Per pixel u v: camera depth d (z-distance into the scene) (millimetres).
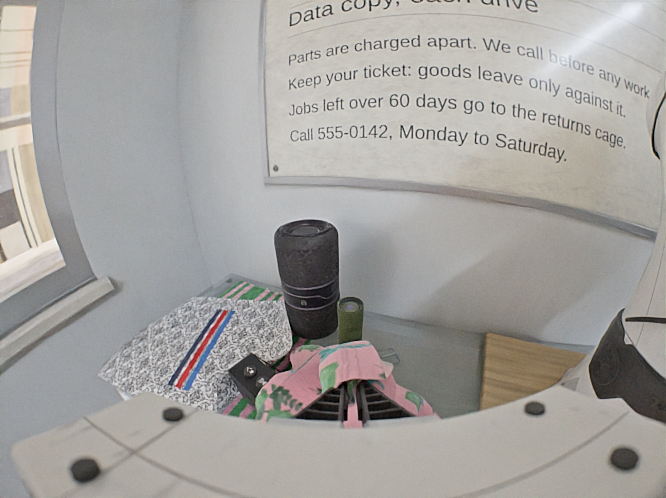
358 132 262
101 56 166
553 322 254
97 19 116
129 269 340
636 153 117
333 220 336
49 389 139
